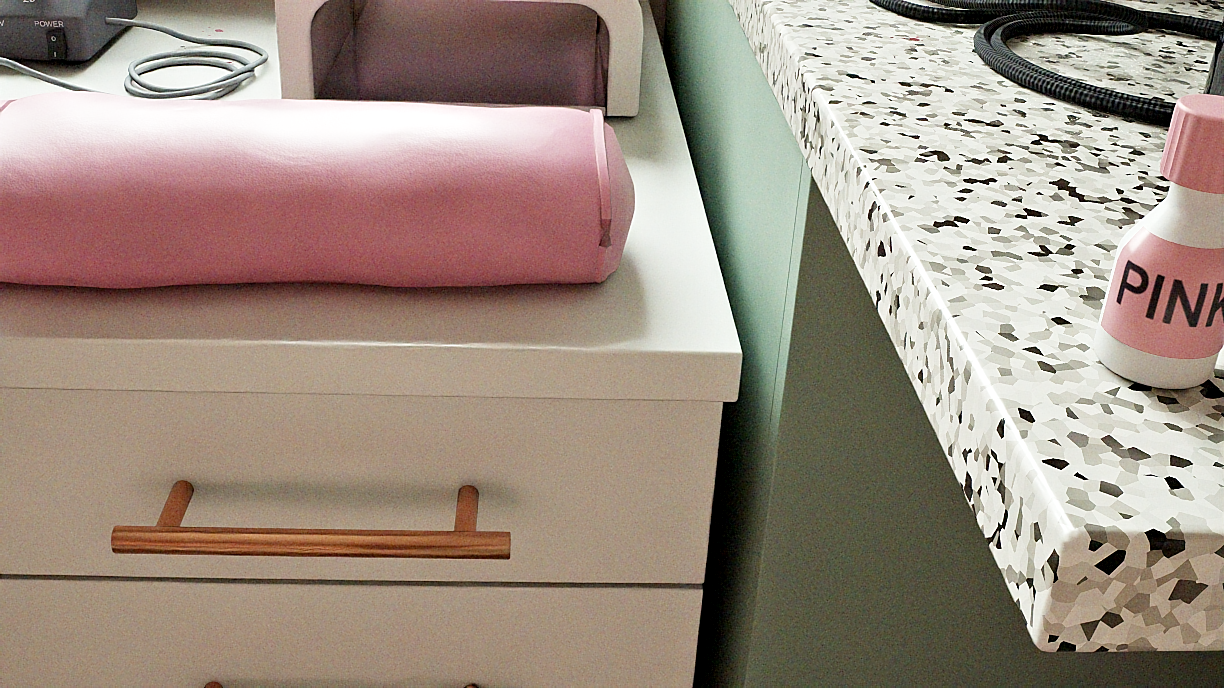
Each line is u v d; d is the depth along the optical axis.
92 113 0.554
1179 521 0.239
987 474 0.277
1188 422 0.270
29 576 0.596
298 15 0.734
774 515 0.557
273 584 0.601
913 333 0.334
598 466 0.575
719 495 0.701
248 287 0.565
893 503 0.556
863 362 0.521
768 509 0.555
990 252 0.343
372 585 0.604
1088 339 0.301
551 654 0.629
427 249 0.539
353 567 0.597
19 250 0.524
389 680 0.633
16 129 0.543
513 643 0.624
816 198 0.484
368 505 0.580
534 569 0.602
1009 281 0.327
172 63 0.836
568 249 0.547
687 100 0.893
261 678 0.629
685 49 0.912
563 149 0.555
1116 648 0.247
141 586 0.597
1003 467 0.267
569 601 0.613
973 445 0.286
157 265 0.535
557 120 0.575
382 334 0.533
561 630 0.621
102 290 0.556
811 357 0.518
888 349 0.518
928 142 0.417
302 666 0.626
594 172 0.552
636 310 0.563
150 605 0.603
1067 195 0.382
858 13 0.561
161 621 0.608
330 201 0.535
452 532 0.544
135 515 0.577
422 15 0.907
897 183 0.384
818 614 0.586
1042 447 0.259
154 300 0.550
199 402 0.549
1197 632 0.246
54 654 0.616
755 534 0.585
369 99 0.765
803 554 0.568
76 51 0.820
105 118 0.552
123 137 0.542
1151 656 0.609
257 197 0.532
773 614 0.584
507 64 0.839
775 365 0.544
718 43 0.740
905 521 0.562
